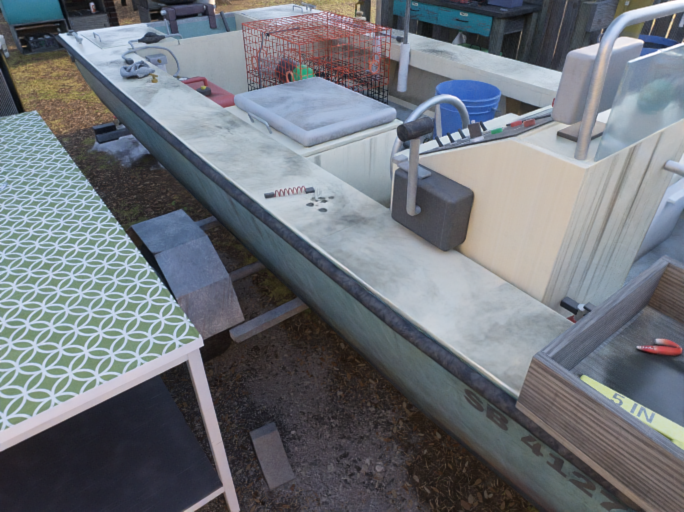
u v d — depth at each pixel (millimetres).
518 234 1062
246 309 2469
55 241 1448
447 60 2595
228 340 2004
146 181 3559
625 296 875
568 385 727
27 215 1564
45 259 1377
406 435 1898
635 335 955
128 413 1710
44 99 4961
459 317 1018
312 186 1470
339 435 1897
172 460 1569
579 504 928
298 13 3549
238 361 2196
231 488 1547
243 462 1807
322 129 1741
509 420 932
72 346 1114
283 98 1994
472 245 1186
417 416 1967
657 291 997
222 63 3148
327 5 9133
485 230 1134
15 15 6072
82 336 1139
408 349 1107
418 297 1068
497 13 4220
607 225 1106
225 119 1902
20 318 1187
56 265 1355
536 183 978
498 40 4359
